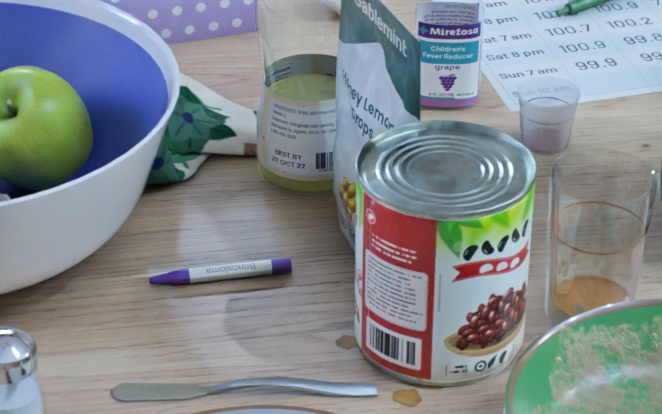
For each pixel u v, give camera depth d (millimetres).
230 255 1230
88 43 1289
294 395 1111
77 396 1108
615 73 1435
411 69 1129
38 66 1309
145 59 1249
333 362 1137
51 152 1230
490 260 1077
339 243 1243
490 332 1105
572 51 1463
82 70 1294
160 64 1230
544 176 1313
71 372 1127
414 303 1089
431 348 1102
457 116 1380
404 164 1102
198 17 1464
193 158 1318
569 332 1073
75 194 1100
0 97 1241
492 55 1457
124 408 1099
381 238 1080
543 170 1320
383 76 1161
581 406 1065
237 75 1428
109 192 1128
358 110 1192
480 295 1087
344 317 1175
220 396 1109
